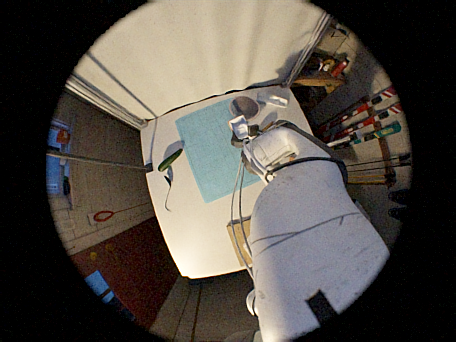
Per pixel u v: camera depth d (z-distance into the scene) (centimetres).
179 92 53.0
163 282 74.7
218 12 18.1
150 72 34.3
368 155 81.1
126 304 27.3
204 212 58.1
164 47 26.1
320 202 5.6
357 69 52.3
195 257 55.1
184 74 42.4
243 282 102.8
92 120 55.8
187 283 105.3
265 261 5.3
